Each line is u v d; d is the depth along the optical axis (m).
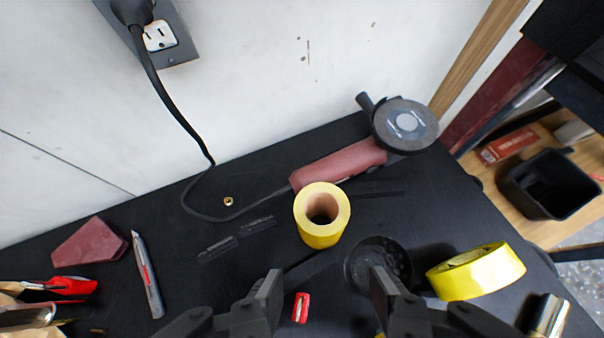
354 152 0.415
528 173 1.203
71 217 0.475
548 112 1.608
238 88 0.390
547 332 0.316
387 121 0.407
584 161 1.233
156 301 0.358
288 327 0.348
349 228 0.414
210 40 0.309
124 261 0.394
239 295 0.369
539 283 0.370
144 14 0.189
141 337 0.346
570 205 1.040
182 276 0.382
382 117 0.411
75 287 0.345
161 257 0.396
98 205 0.480
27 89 0.268
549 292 0.364
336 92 0.508
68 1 0.224
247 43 0.333
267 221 0.416
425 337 0.064
